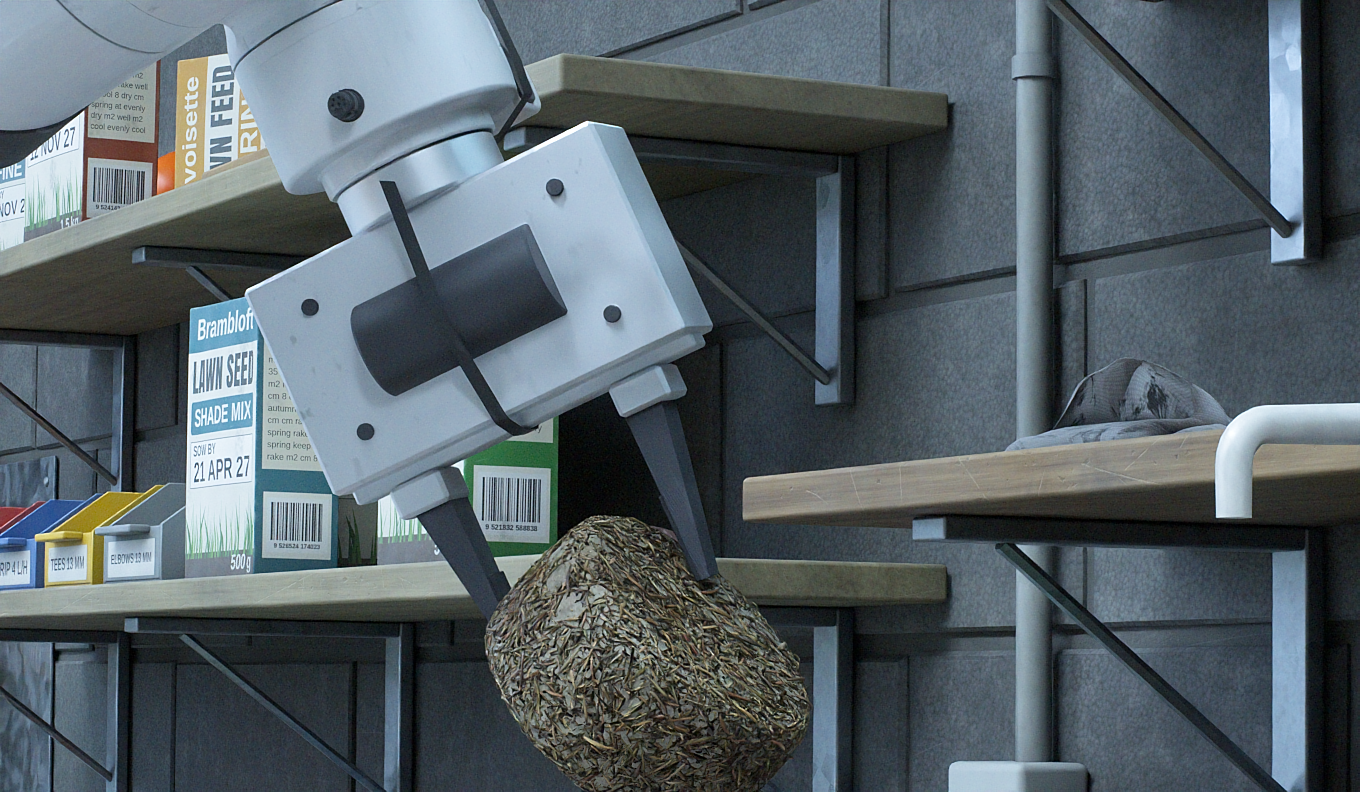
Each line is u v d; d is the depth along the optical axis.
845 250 2.109
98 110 2.700
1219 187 1.803
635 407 1.207
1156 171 1.852
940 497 1.556
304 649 2.855
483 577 1.227
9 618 2.723
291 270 1.227
